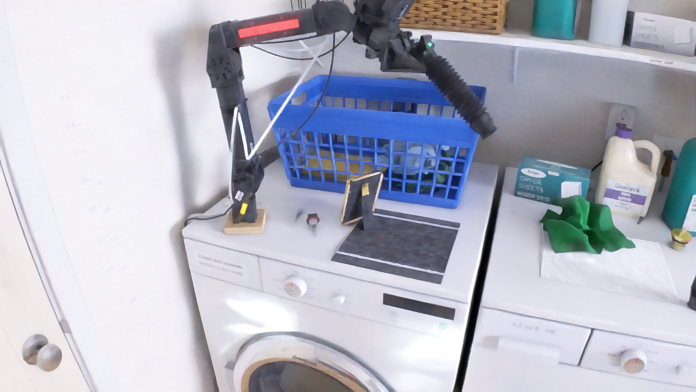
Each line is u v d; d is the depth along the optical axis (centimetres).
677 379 73.9
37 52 68.7
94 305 90.9
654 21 101.6
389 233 104.5
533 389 88.6
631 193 107.2
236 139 96.9
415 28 117.6
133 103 92.8
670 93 118.7
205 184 122.3
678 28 100.2
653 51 102.9
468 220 109.8
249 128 98.7
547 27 108.4
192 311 125.4
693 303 75.6
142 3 88.9
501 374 90.1
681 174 98.4
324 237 103.9
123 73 88.5
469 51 138.4
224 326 118.4
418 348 95.5
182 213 115.0
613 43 103.7
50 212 75.9
